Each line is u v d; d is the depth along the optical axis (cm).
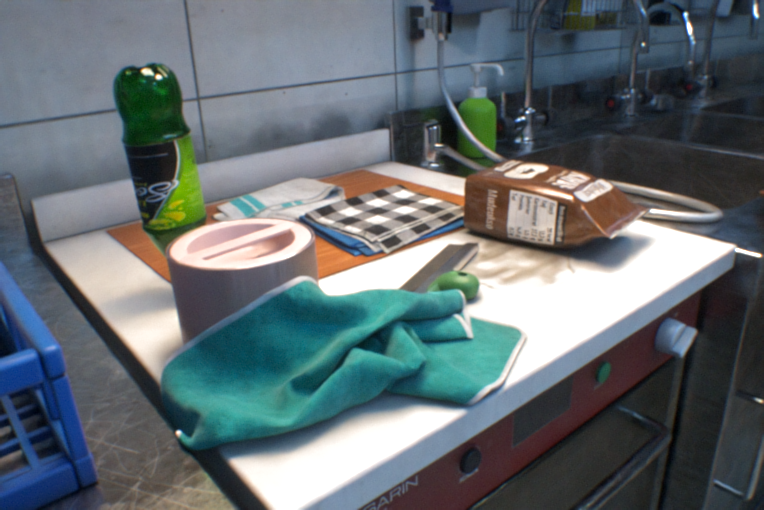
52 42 78.4
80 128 83.5
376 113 115.7
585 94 150.2
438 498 49.1
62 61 79.8
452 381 44.0
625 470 62.0
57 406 35.0
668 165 126.9
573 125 147.5
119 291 65.2
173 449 40.7
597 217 65.6
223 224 54.0
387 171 108.5
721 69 195.6
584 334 52.5
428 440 41.5
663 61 178.2
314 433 41.7
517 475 57.3
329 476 37.7
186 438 40.9
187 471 38.6
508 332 52.9
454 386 43.8
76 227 83.1
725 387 75.8
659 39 173.6
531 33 122.0
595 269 65.2
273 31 98.0
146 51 86.4
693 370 78.8
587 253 69.4
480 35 127.6
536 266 66.5
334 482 37.2
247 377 46.7
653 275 63.1
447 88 114.1
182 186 56.8
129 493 36.9
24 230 78.9
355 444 40.5
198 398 42.7
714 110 172.5
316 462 39.0
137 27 84.7
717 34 196.2
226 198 96.5
